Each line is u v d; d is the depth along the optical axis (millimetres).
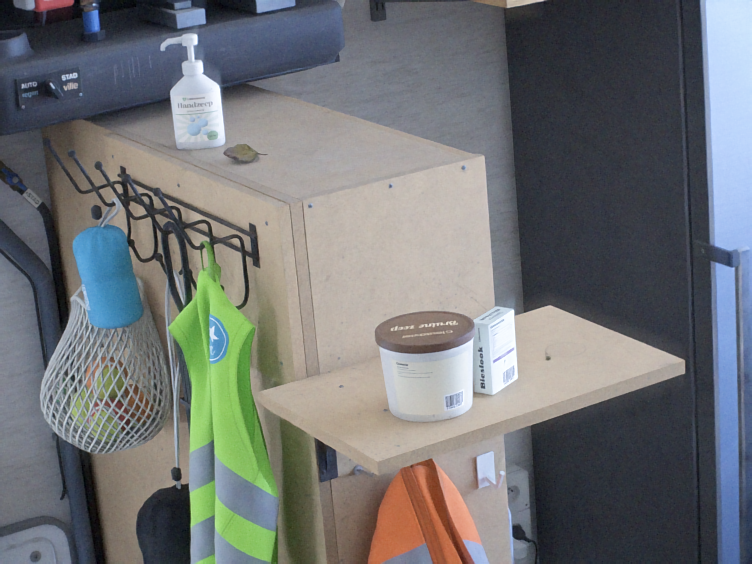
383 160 2651
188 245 2756
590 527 3798
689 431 3440
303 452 2629
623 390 2458
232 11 3103
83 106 2916
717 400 3354
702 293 3313
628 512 3669
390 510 2633
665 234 3367
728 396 3363
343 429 2384
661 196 3351
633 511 3654
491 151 3736
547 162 3630
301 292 2528
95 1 2945
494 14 3666
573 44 3468
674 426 3476
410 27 3576
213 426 2576
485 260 2670
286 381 2579
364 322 2590
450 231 2628
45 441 3382
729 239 3277
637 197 3412
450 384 2368
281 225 2488
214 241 2549
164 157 2776
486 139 3724
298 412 2450
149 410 2963
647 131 3341
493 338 2429
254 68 3048
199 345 2607
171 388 2991
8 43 2878
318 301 2544
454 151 2673
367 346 2601
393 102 3595
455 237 2635
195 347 2606
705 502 3445
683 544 3535
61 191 3213
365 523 2668
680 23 3197
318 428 2400
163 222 2816
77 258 2772
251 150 2729
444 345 2343
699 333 3347
